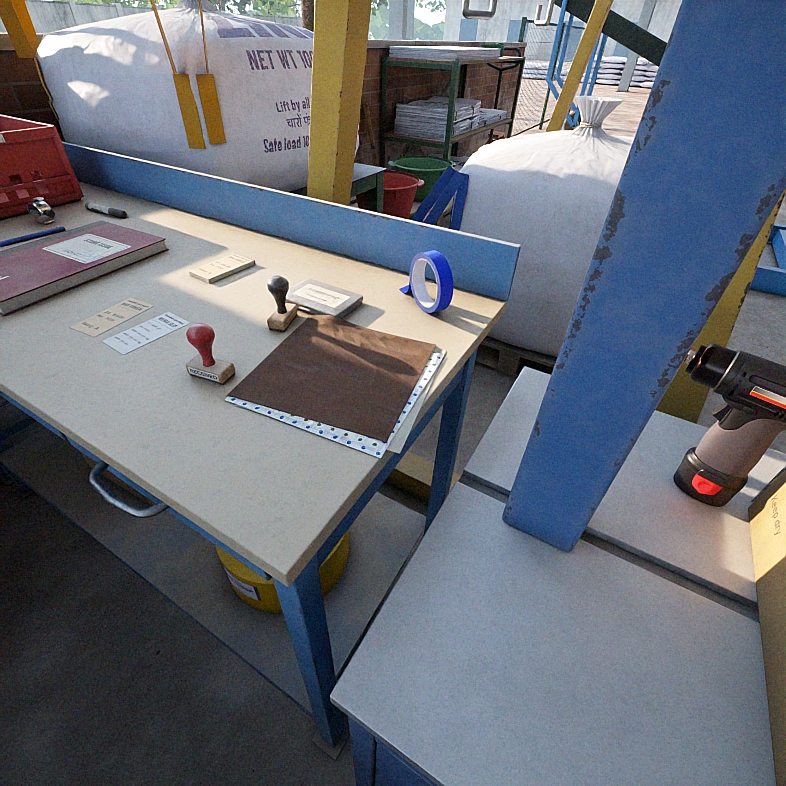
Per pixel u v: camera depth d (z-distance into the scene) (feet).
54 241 2.788
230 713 3.391
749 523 1.836
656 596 1.582
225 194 3.206
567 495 1.522
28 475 4.312
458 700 1.317
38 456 4.504
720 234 0.901
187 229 3.235
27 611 3.933
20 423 4.930
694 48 0.775
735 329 8.221
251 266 2.764
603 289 1.081
